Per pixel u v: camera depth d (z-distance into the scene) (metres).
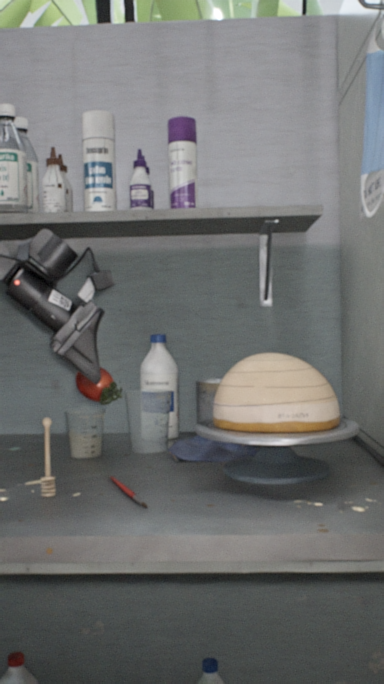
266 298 1.433
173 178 1.252
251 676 1.486
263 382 0.995
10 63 1.452
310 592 1.472
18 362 1.479
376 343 1.106
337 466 1.083
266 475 0.989
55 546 0.761
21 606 1.501
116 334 1.467
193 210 1.208
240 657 1.485
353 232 1.275
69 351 1.051
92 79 1.446
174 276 1.456
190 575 1.482
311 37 1.423
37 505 0.891
